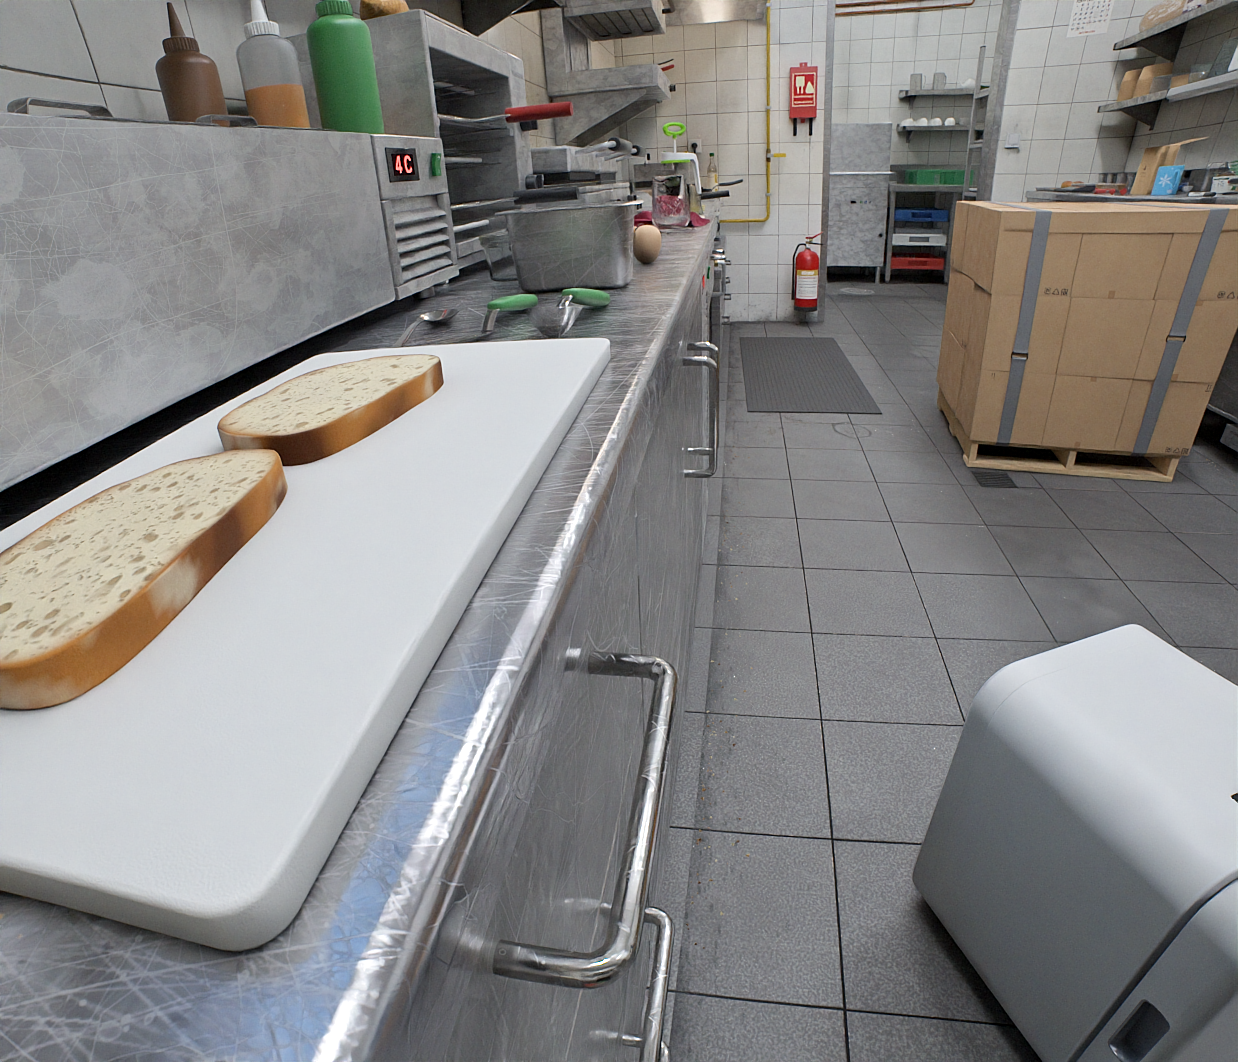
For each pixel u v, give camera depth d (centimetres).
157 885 12.2
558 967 20.4
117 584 19.8
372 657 18.4
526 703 19.8
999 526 197.7
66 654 17.0
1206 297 184.5
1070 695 70.7
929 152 590.0
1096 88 354.6
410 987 12.4
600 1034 43.8
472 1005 19.0
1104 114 359.7
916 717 133.3
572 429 37.5
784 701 141.8
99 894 12.3
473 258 102.0
